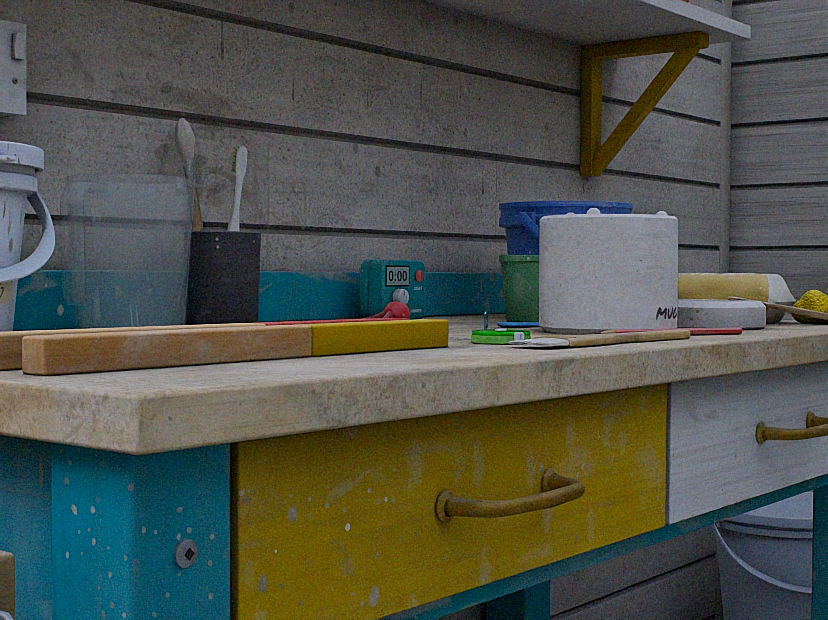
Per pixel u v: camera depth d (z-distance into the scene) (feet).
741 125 8.151
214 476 2.249
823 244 7.815
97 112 4.307
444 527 2.780
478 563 2.882
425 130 5.709
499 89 6.154
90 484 2.174
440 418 2.761
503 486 2.954
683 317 4.395
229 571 2.284
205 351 2.618
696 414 3.727
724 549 7.053
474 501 2.738
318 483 2.461
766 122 8.038
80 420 2.081
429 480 2.734
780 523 6.859
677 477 3.640
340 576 2.516
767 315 4.933
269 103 4.942
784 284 5.092
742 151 8.136
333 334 2.933
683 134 7.671
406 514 2.675
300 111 5.078
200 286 4.332
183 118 4.298
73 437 2.094
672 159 7.566
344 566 2.525
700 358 3.520
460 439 2.819
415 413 2.534
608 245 3.970
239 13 4.809
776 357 3.931
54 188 4.179
